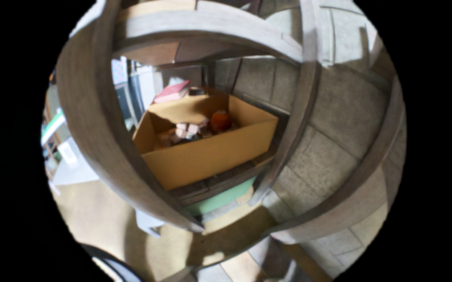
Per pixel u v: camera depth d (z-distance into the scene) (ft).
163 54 0.806
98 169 0.164
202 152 0.667
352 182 0.277
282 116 1.171
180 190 0.720
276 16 0.623
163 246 0.964
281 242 0.782
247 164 0.989
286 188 1.282
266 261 0.609
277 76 1.054
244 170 0.928
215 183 0.807
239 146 0.824
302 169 1.015
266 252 0.748
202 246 1.153
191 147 0.603
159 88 1.904
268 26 0.317
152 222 0.934
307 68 0.523
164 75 2.079
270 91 1.226
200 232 1.411
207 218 1.420
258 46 0.362
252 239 1.287
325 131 0.707
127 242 0.649
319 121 0.749
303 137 0.961
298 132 0.804
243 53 1.049
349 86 0.368
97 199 1.028
